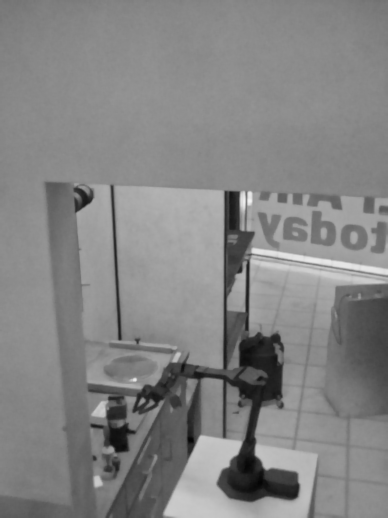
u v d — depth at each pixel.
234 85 1.242
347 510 3.529
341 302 4.177
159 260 3.752
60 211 1.482
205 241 3.653
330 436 4.152
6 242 1.461
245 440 2.369
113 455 2.458
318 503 3.581
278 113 1.241
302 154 1.257
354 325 4.121
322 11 1.167
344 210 6.644
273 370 4.377
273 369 4.374
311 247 6.933
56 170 1.378
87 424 1.735
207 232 3.633
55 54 1.297
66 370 1.575
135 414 2.742
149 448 2.752
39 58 1.307
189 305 3.804
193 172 1.315
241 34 1.209
